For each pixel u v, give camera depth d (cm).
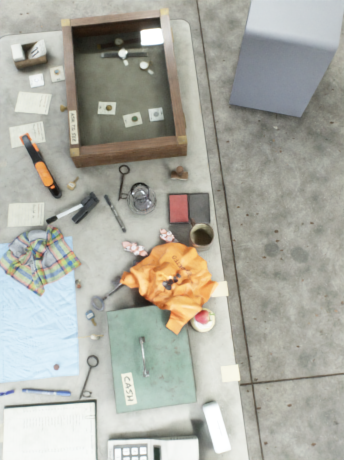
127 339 138.4
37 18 269.4
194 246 148.5
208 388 142.9
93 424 139.1
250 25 195.5
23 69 174.8
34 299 150.9
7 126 168.4
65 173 163.0
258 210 235.8
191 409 141.3
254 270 227.3
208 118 250.3
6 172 163.4
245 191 238.6
